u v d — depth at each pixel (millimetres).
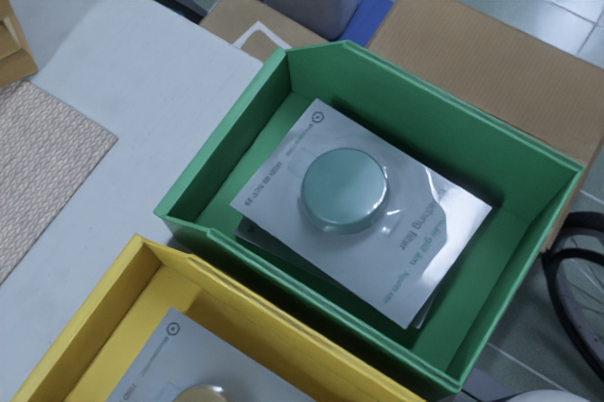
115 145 620
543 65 1206
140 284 560
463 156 546
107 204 602
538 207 545
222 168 582
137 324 562
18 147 619
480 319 513
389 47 1228
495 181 550
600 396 1394
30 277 582
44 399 511
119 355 555
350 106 587
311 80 588
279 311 441
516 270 473
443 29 1236
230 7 1382
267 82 567
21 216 597
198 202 575
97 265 584
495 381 1007
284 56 571
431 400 520
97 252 588
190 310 565
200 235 487
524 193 539
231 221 589
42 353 561
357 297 533
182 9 1646
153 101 633
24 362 559
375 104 557
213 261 565
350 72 536
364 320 558
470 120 493
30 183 607
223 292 502
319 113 556
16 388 553
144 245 525
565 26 1678
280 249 549
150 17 663
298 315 545
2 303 576
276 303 560
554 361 1419
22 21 666
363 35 1537
